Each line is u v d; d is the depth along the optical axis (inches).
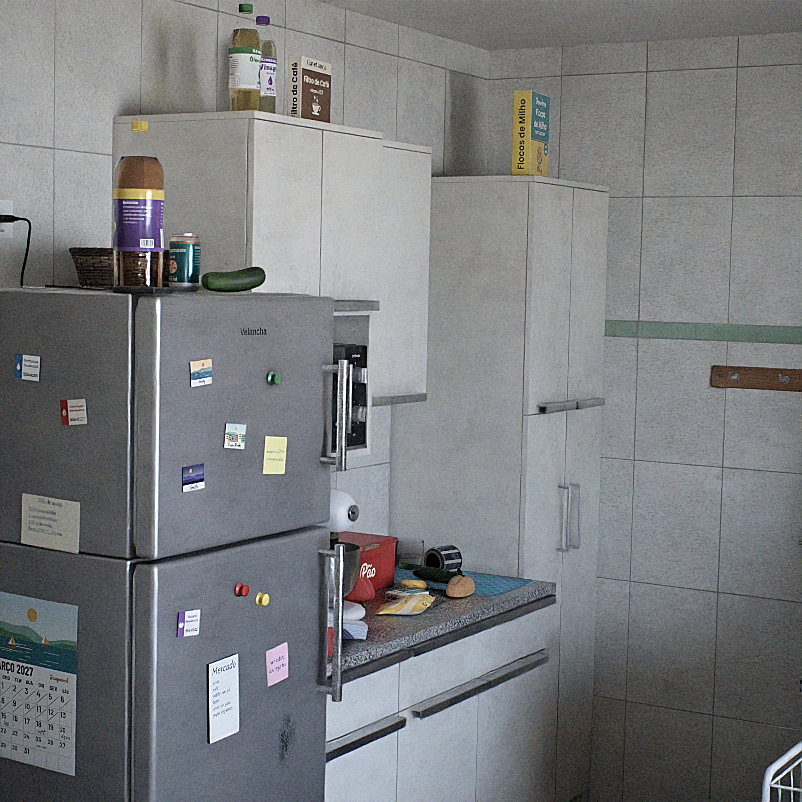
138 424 116.09
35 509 121.74
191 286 131.05
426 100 199.29
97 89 147.47
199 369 119.01
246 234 142.35
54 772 122.30
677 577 202.92
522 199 185.36
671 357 201.75
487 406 189.20
